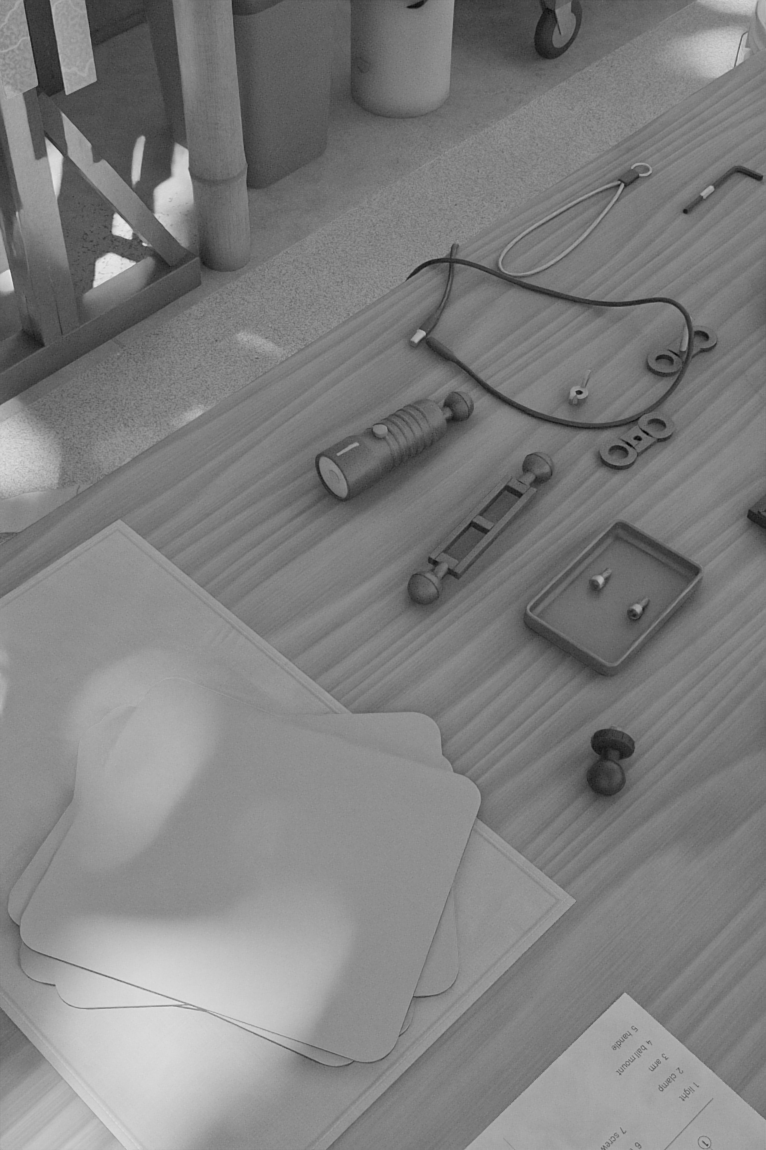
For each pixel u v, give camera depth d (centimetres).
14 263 228.8
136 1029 89.8
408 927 93.0
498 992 91.6
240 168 245.8
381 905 93.9
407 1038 89.6
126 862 95.7
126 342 247.6
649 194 142.4
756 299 132.8
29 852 97.4
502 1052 89.2
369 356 127.8
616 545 114.0
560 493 117.9
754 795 100.5
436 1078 88.2
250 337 248.7
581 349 128.5
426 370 126.7
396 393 124.9
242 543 114.4
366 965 91.3
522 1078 88.2
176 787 99.2
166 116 288.6
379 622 109.6
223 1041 89.4
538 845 98.0
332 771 100.1
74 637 108.5
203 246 257.0
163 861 95.8
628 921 94.6
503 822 99.1
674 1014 90.7
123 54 302.2
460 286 133.7
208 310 253.0
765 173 144.7
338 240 265.1
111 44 304.5
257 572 112.6
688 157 146.2
